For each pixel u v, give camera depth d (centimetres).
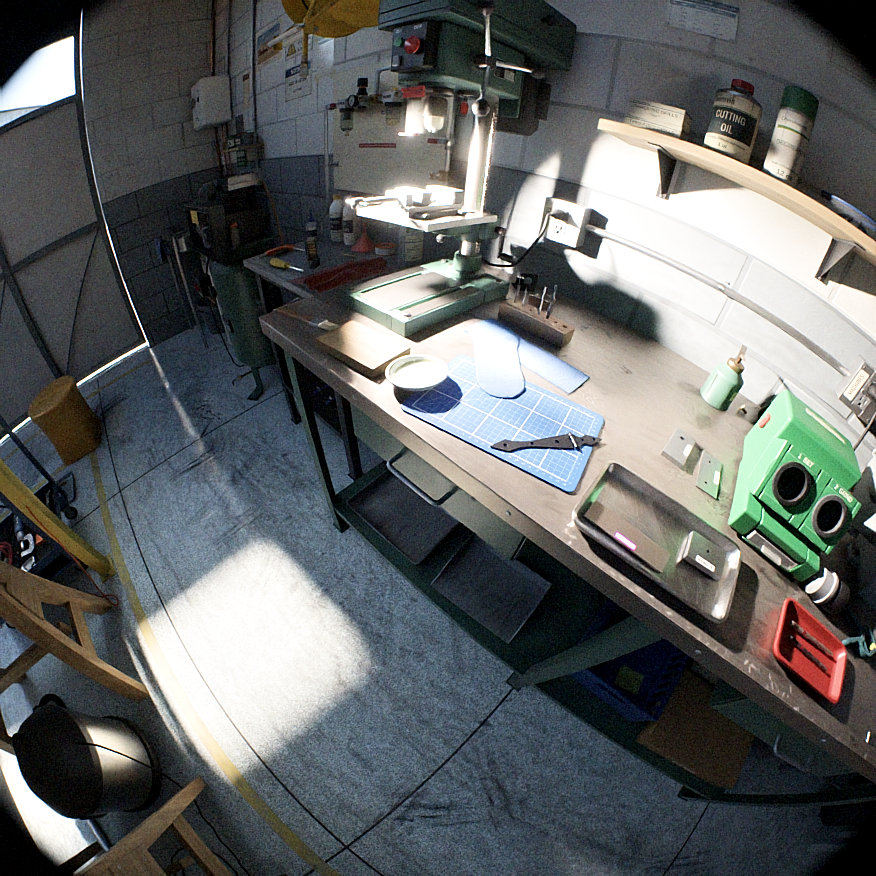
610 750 83.4
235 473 147.3
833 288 39.3
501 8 28.2
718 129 32.6
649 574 34.2
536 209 78.2
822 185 29.9
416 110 75.2
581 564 38.6
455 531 118.8
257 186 156.6
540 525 40.2
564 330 65.8
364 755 81.4
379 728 87.9
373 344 59.2
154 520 125.2
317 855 55.3
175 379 189.6
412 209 53.5
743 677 27.3
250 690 89.6
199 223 110.6
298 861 52.5
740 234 49.1
